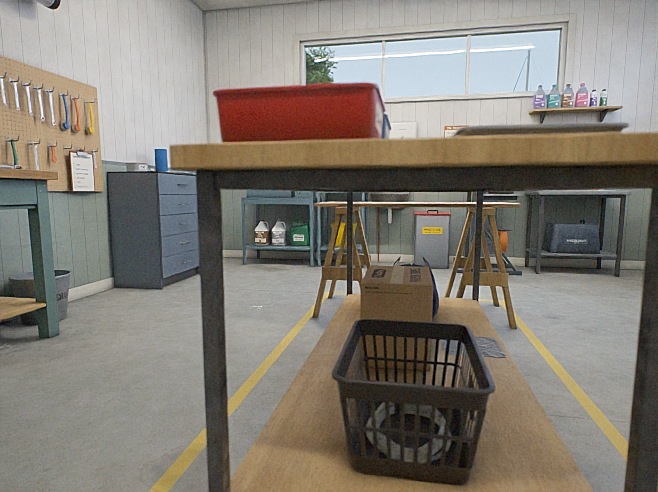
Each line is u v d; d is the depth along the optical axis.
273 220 5.052
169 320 2.606
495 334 1.741
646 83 4.141
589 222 4.389
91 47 3.228
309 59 45.816
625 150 0.552
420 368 1.381
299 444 0.979
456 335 1.162
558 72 4.349
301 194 4.455
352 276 2.437
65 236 3.026
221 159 0.661
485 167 0.626
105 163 3.403
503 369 1.395
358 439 0.987
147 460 1.238
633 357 2.012
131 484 1.135
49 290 2.273
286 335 2.328
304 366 1.420
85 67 3.173
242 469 0.890
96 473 1.180
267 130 0.687
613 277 3.928
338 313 2.049
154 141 4.041
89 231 3.250
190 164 0.672
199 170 0.708
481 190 2.131
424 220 4.349
